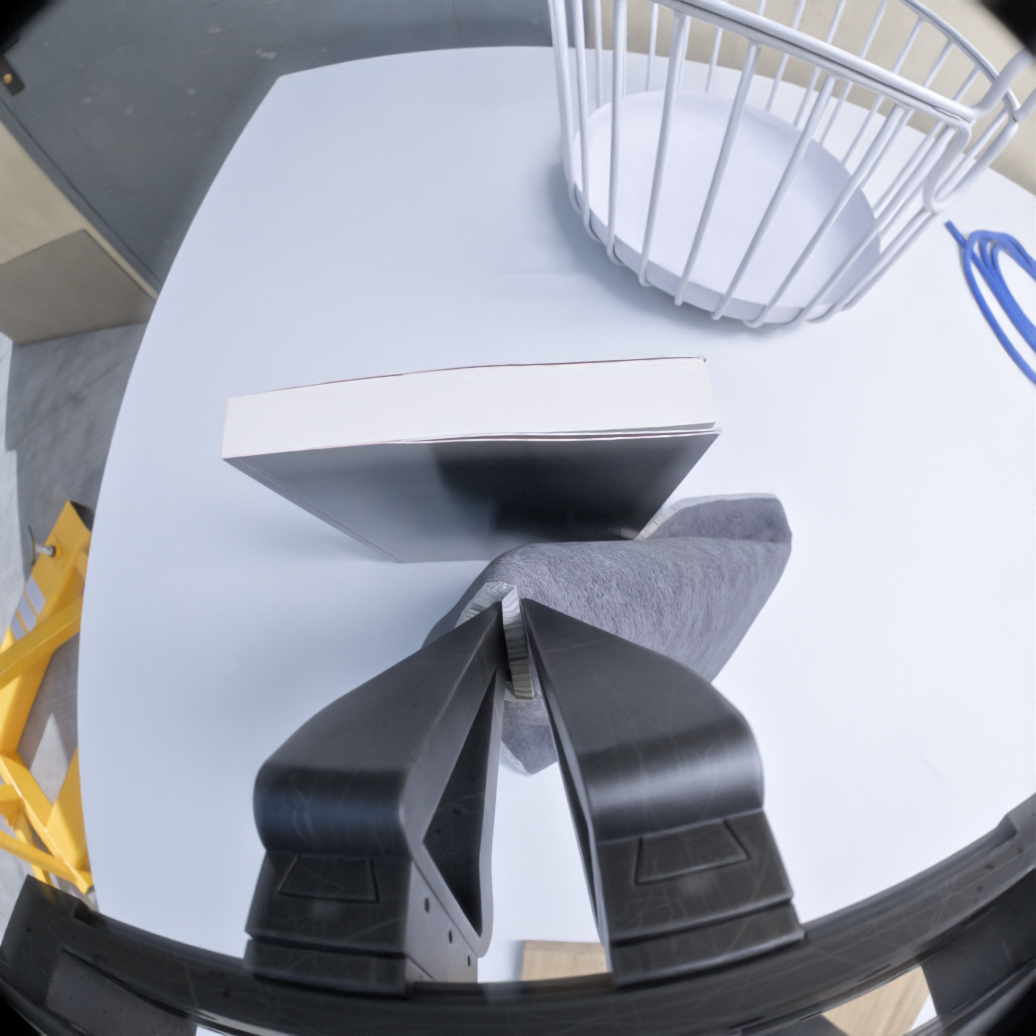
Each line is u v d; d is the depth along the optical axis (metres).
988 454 0.344
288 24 0.455
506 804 0.315
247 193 0.442
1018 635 0.309
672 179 0.406
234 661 0.343
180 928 0.294
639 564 0.192
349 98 0.470
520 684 0.120
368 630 0.343
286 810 0.053
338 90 0.477
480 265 0.399
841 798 0.299
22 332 1.231
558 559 0.161
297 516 0.362
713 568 0.228
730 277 0.380
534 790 0.316
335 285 0.404
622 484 0.184
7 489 1.200
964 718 0.300
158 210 0.815
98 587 0.360
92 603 0.357
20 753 1.015
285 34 0.472
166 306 0.416
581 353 0.377
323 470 0.164
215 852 0.311
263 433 0.148
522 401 0.145
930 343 0.369
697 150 0.415
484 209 0.413
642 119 0.404
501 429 0.144
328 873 0.051
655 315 0.382
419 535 0.266
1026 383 0.357
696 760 0.052
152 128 0.596
